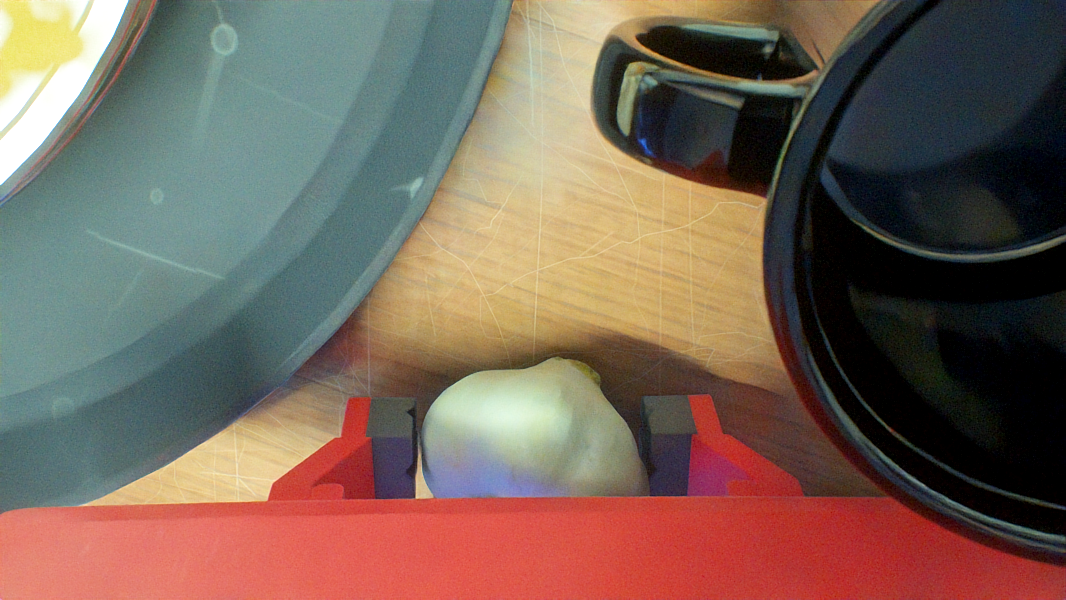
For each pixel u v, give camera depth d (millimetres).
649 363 271
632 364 271
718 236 259
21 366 287
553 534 207
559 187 260
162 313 278
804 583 197
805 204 155
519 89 254
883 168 243
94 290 278
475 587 196
